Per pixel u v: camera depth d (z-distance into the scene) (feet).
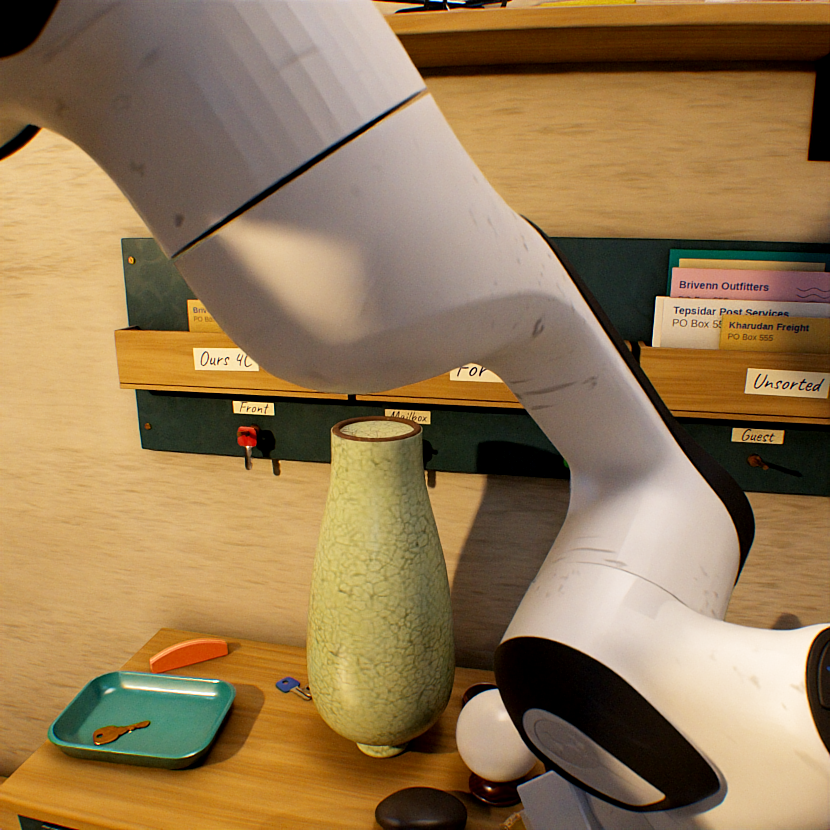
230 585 2.893
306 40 0.637
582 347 1.046
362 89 0.667
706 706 0.922
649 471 1.178
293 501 2.727
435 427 2.490
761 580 2.441
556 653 0.981
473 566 2.647
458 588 2.685
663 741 0.936
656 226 2.207
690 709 0.930
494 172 2.261
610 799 1.046
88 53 0.605
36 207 2.618
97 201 2.561
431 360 0.805
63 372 2.786
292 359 0.769
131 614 3.044
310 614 2.067
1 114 0.689
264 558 2.823
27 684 3.303
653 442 1.157
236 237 0.684
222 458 2.740
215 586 2.909
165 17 0.603
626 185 2.193
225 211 0.672
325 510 2.020
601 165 2.192
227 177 0.655
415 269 0.717
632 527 1.119
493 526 2.588
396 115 0.691
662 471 1.171
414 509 1.958
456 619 2.722
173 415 2.689
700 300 2.135
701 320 2.149
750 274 2.102
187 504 2.830
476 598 2.681
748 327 2.109
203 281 0.745
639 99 2.118
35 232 2.647
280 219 0.670
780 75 2.021
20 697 3.339
